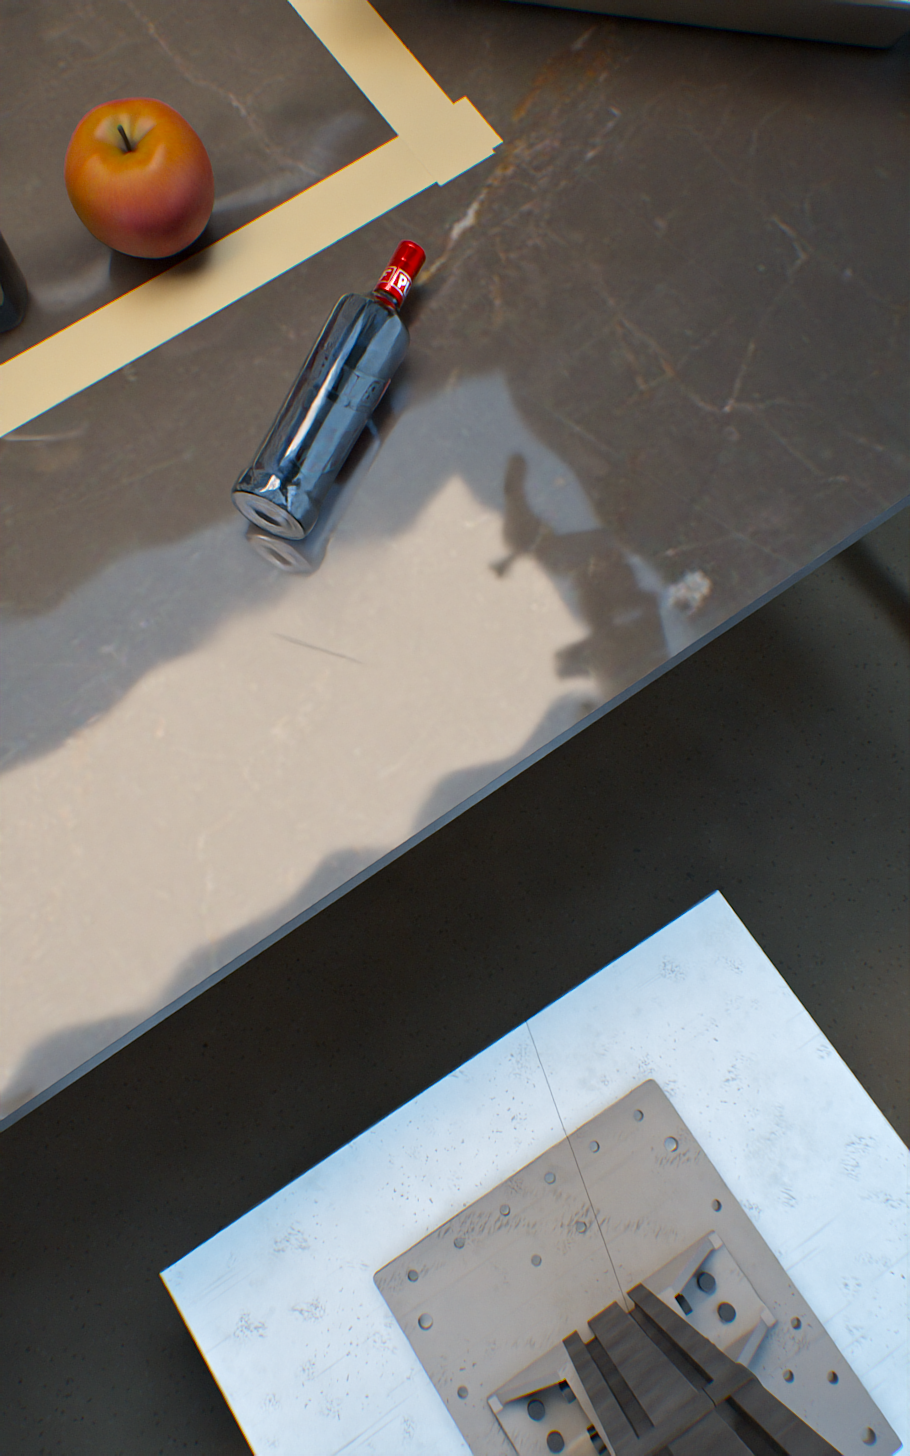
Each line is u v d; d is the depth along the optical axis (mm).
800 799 1389
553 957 1343
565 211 650
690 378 621
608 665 578
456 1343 795
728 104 667
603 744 1410
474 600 589
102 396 623
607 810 1388
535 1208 817
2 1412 1227
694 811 1386
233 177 659
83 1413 1225
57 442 616
